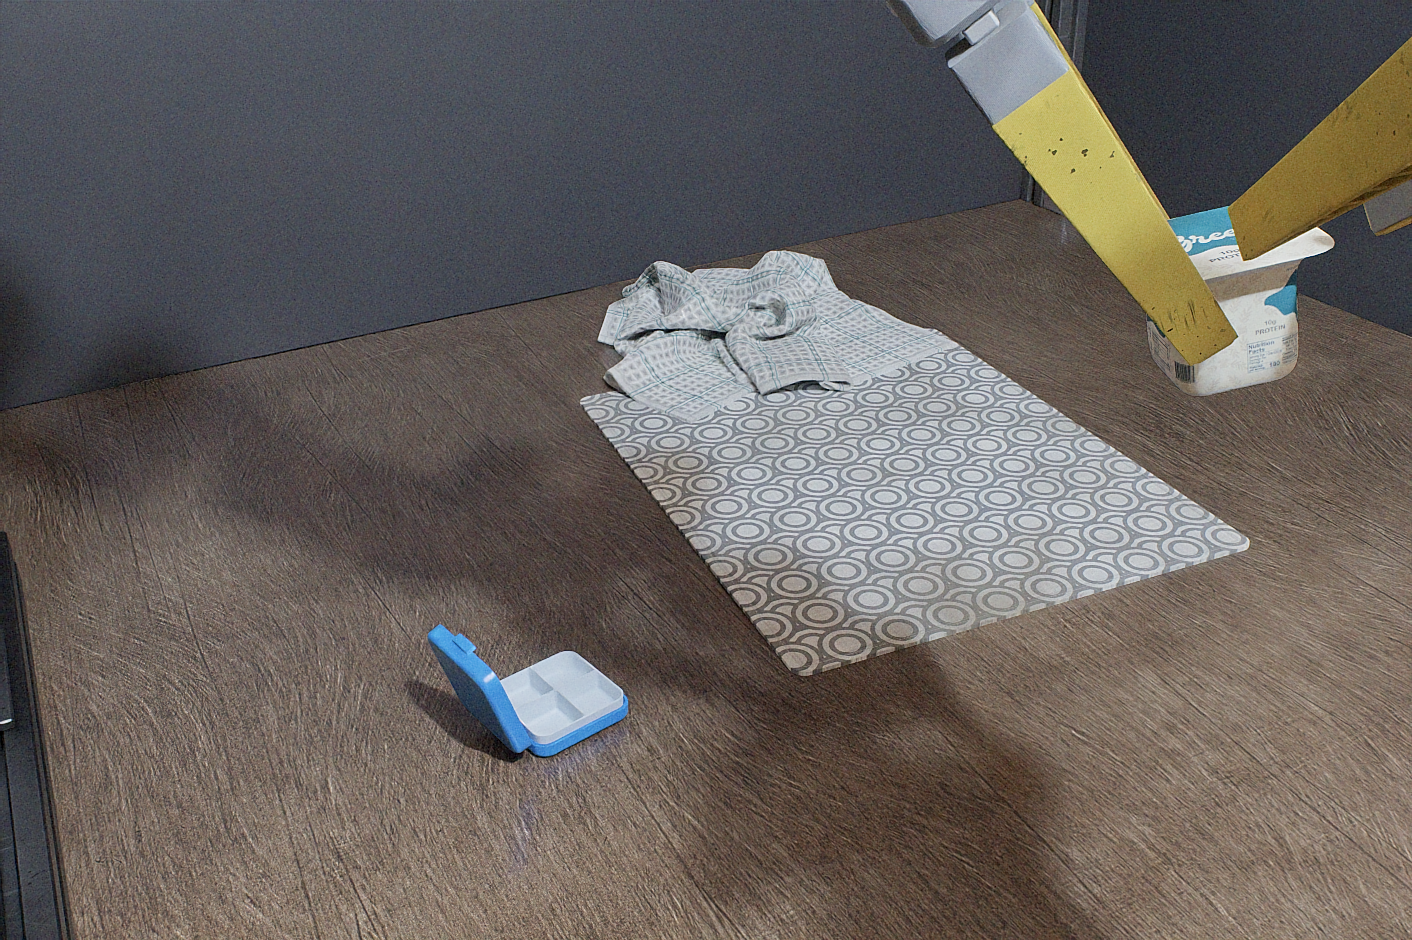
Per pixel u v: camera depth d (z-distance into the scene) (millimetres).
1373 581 901
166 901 681
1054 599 887
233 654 862
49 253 1146
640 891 679
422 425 1138
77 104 1108
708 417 1131
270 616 898
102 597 923
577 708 777
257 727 798
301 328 1278
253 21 1143
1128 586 903
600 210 1371
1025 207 1597
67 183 1130
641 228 1402
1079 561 926
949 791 736
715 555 944
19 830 670
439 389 1199
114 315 1193
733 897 674
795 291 1224
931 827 712
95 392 1211
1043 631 861
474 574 936
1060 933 649
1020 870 685
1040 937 647
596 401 1163
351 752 776
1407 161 331
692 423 1122
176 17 1114
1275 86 1307
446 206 1293
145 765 771
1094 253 1456
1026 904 665
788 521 981
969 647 849
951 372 1196
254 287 1240
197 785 755
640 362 1182
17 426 1155
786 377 1153
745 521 983
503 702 725
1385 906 658
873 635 857
